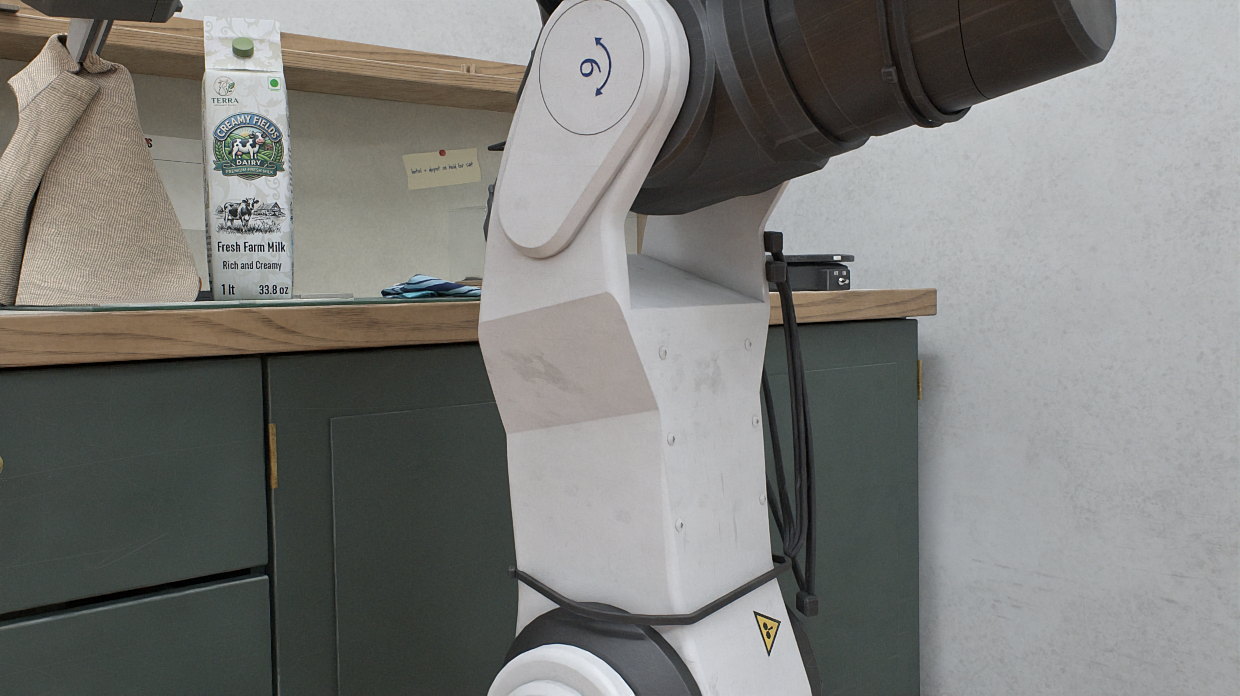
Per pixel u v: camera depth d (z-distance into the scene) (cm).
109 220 99.5
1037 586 144.8
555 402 63.9
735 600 64.6
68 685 82.3
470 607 104.0
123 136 99.5
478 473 104.1
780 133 57.4
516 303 62.1
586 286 59.2
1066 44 50.1
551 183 59.0
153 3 94.2
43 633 81.1
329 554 95.1
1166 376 131.8
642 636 60.7
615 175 57.6
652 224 74.5
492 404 104.8
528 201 60.0
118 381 83.8
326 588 95.0
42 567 80.9
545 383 63.5
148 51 121.8
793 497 132.7
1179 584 132.0
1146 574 134.7
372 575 97.4
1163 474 132.6
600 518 63.2
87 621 83.0
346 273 151.8
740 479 66.4
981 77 52.6
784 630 67.3
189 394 87.1
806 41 54.0
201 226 139.1
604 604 63.2
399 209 156.7
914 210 155.0
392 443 98.2
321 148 149.0
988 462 148.9
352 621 96.3
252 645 91.0
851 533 140.0
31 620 80.8
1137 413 134.4
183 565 87.3
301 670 93.8
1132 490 135.3
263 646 91.6
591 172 57.4
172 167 136.7
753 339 68.6
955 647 154.0
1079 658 141.3
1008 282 145.5
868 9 52.0
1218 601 129.0
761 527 67.8
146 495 85.3
